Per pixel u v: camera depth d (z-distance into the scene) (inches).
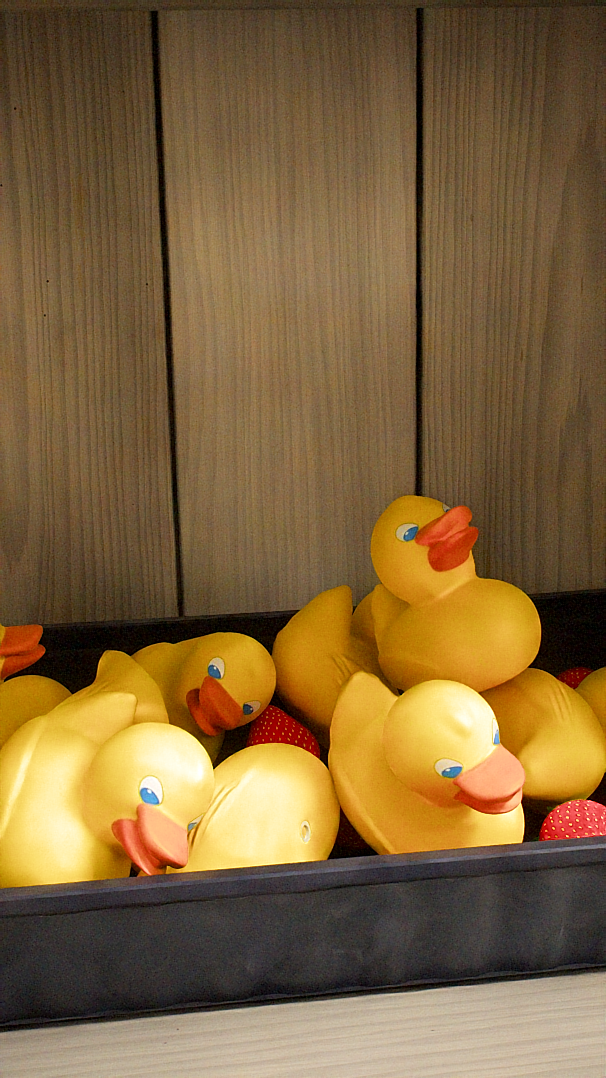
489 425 32.24
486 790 20.14
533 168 30.84
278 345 31.16
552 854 19.31
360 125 30.15
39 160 29.52
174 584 32.31
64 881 19.41
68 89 29.23
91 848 19.71
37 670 28.56
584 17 30.14
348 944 19.87
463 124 30.41
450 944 20.04
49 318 30.39
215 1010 19.89
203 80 29.51
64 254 30.08
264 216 30.39
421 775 20.51
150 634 28.87
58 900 18.44
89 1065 18.76
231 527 32.11
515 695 24.35
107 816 19.55
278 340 31.13
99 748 21.19
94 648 28.78
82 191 29.79
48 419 30.96
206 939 19.45
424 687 20.85
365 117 30.12
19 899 18.36
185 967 19.61
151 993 19.60
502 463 32.51
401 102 30.13
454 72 30.10
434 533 23.22
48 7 27.14
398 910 19.70
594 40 30.29
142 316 30.63
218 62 29.46
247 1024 19.56
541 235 31.25
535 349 31.91
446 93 30.19
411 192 30.65
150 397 31.11
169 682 25.85
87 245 30.09
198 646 25.39
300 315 31.05
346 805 22.18
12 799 19.89
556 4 28.67
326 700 25.72
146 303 30.57
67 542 31.73
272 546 32.35
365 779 21.97
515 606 23.32
